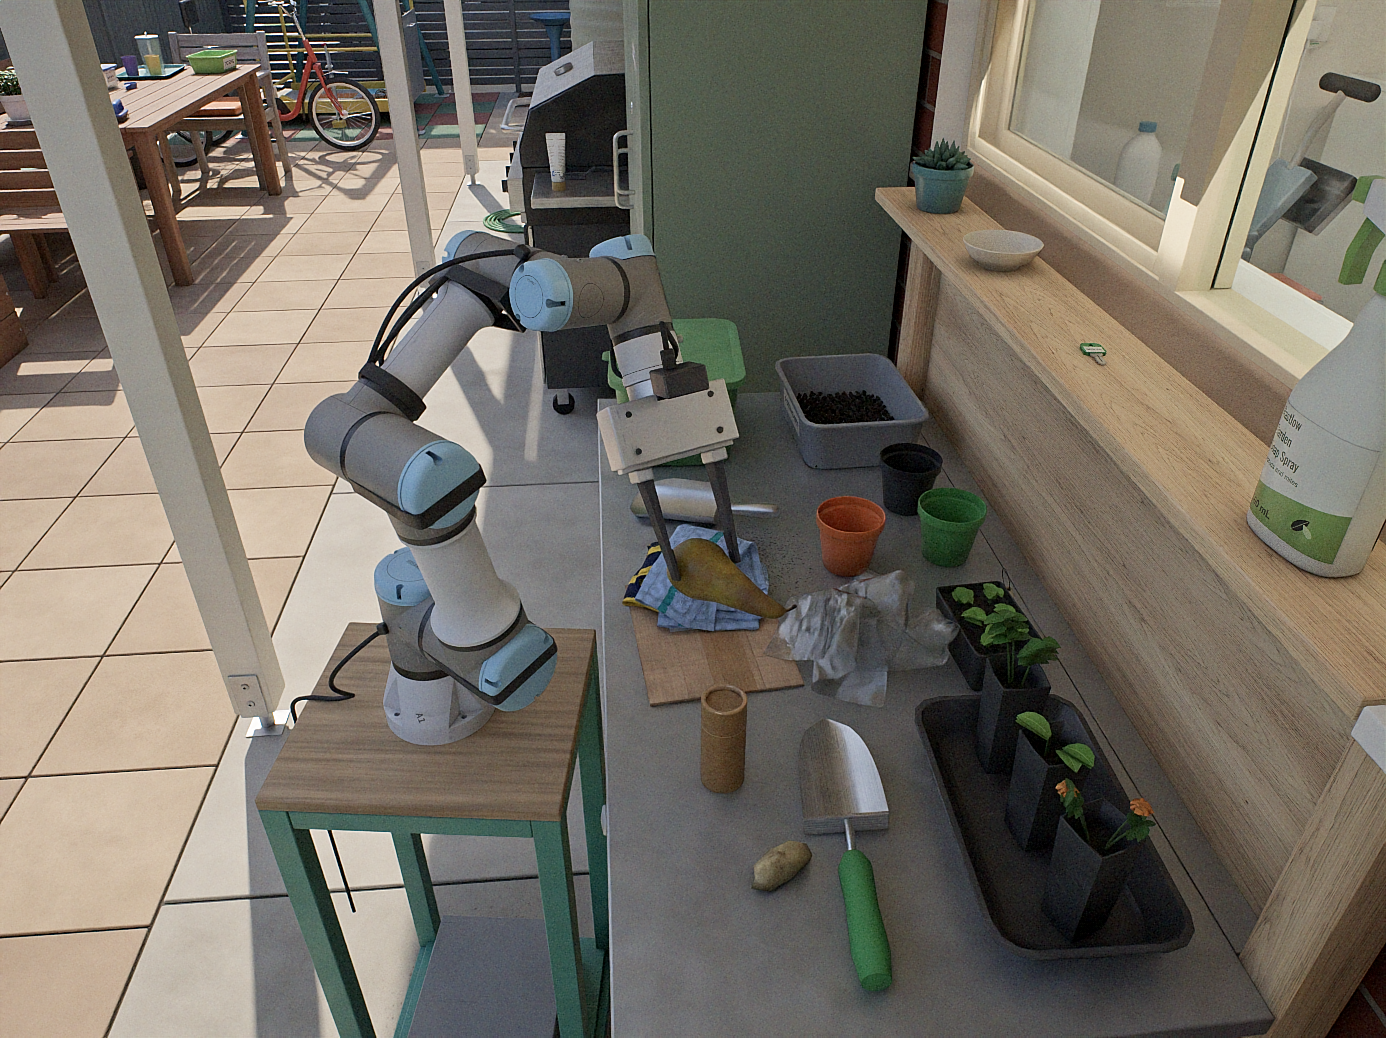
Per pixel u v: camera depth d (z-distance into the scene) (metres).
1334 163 2.376
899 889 0.897
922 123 1.802
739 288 1.928
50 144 1.515
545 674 1.011
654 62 1.693
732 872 0.913
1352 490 0.655
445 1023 1.404
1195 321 1.080
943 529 1.277
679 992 0.813
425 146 7.254
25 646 2.483
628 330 0.939
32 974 1.731
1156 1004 0.803
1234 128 1.027
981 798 0.983
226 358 4.001
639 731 1.065
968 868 0.869
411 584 1.024
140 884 1.890
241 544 2.029
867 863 0.887
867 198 1.855
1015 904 0.880
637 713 1.089
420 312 4.427
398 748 1.107
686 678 1.130
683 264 1.892
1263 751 0.853
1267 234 2.584
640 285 0.931
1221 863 0.920
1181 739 0.980
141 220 1.654
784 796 0.989
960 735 1.051
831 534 1.261
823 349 2.015
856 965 0.813
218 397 3.695
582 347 3.400
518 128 3.134
